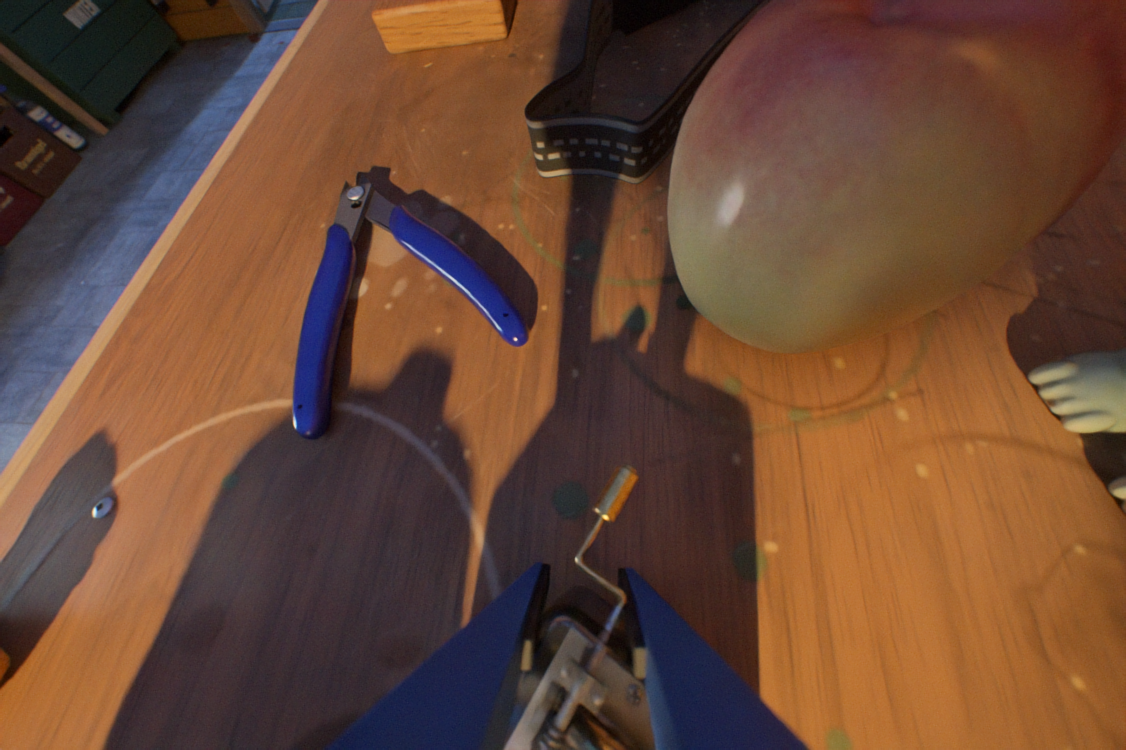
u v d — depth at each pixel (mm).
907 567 90
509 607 70
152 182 1825
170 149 1927
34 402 1353
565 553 101
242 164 196
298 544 112
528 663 63
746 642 88
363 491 116
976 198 59
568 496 107
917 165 58
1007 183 58
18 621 114
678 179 87
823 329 79
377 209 159
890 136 57
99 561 118
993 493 94
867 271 66
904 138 57
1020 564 88
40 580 118
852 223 63
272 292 155
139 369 148
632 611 73
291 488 119
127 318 161
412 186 171
